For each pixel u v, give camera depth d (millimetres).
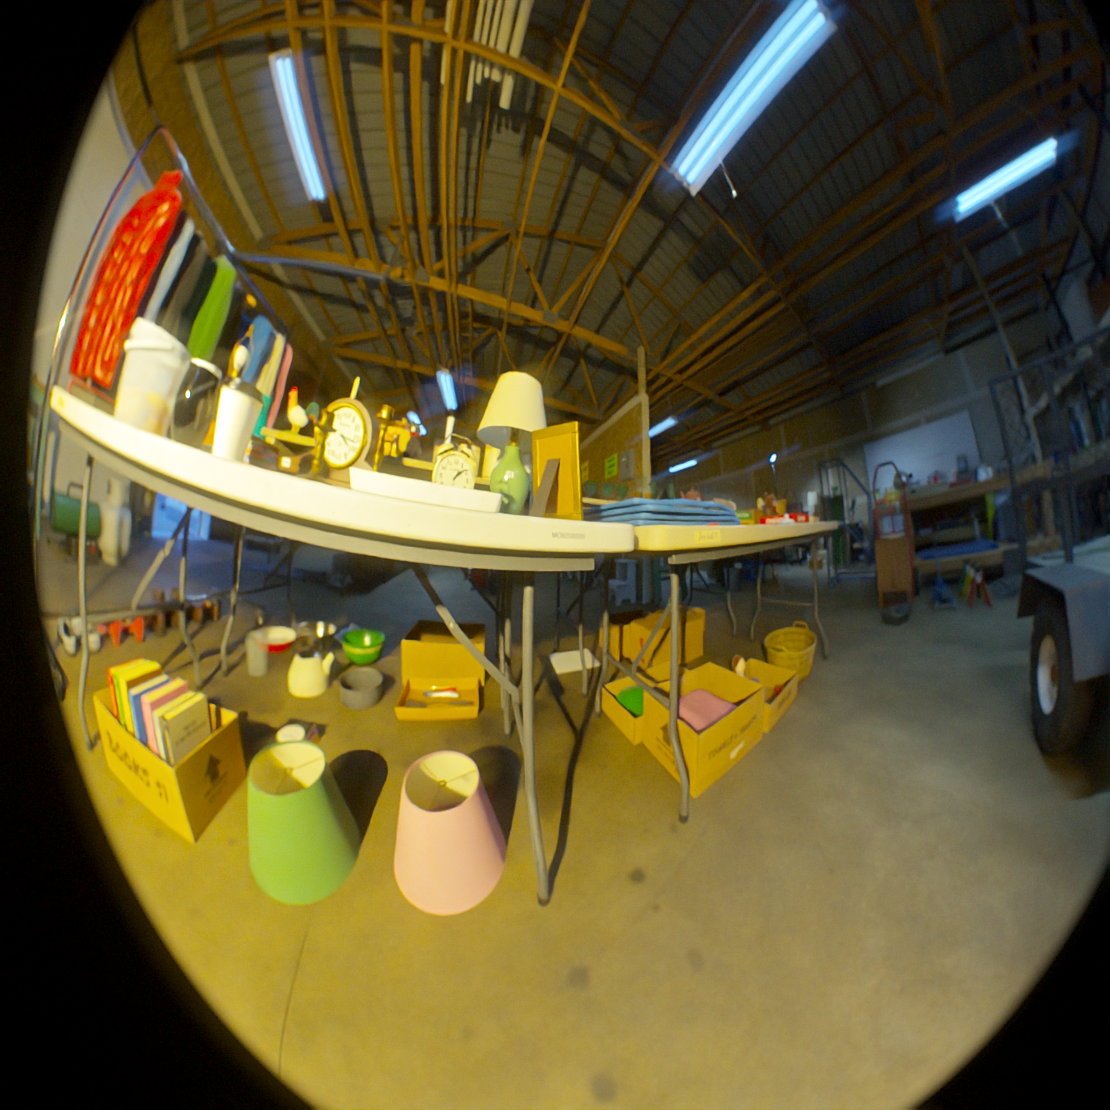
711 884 293
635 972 146
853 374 4045
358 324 3628
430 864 224
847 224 2687
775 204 3069
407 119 1624
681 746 639
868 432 4280
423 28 680
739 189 3074
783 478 6243
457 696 920
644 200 3838
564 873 335
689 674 979
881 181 1280
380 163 1829
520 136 2438
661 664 1280
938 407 2879
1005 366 1567
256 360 625
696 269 4531
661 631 1419
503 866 321
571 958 166
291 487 196
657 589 2929
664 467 10901
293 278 2055
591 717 968
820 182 2504
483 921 195
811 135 2121
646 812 513
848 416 4740
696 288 4851
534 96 2057
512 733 800
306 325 2688
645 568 3197
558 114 2344
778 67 696
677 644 649
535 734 820
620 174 3395
